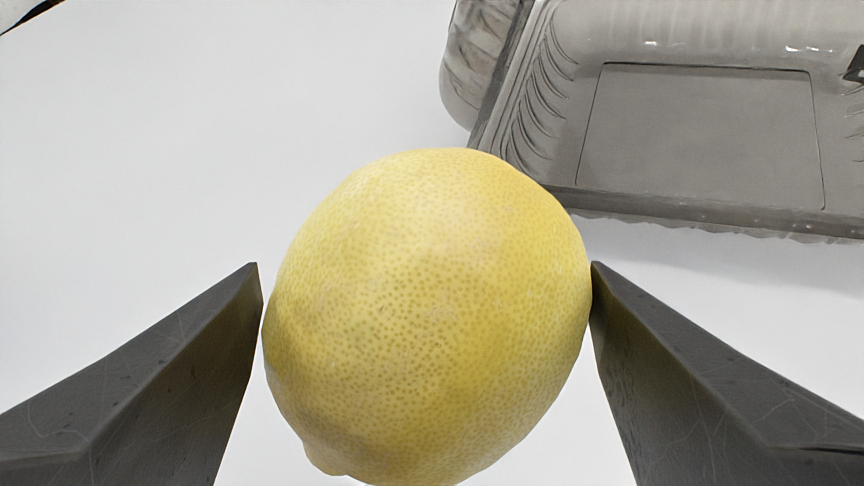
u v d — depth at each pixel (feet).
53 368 1.102
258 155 1.424
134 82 1.716
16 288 1.247
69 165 1.500
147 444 0.281
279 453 0.937
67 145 1.558
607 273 0.390
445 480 0.381
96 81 1.748
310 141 1.432
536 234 0.351
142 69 1.757
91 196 1.409
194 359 0.318
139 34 1.900
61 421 0.252
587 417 0.908
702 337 0.316
